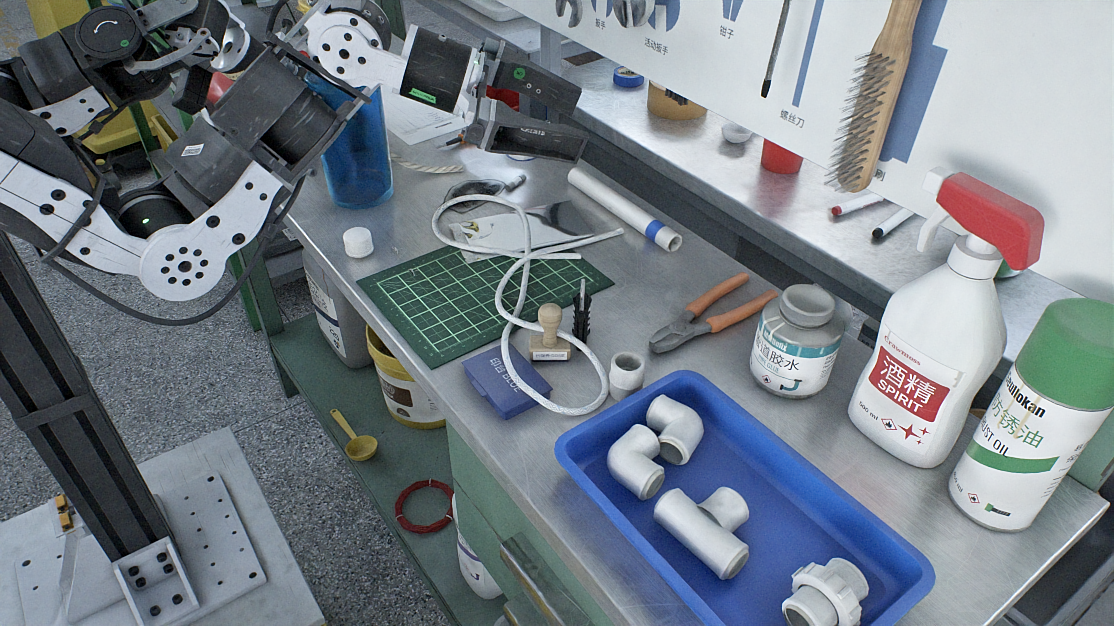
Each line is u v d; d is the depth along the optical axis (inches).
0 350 27.18
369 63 23.22
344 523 61.40
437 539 51.34
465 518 36.34
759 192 43.62
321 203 39.42
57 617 35.59
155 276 22.00
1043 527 25.03
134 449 67.06
